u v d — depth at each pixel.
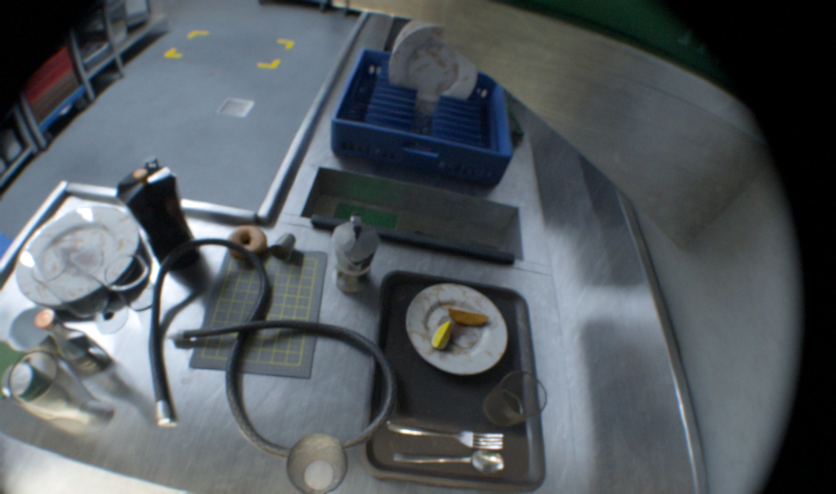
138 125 2.360
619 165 0.422
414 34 0.993
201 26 3.309
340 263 0.714
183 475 0.556
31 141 2.005
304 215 0.922
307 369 0.675
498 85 1.201
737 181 0.399
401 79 1.102
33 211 1.868
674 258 0.535
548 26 0.291
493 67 0.355
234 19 3.461
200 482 0.555
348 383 0.675
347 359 0.699
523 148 1.165
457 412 0.667
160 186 0.608
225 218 0.830
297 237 0.840
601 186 0.732
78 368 0.616
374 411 0.644
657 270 0.569
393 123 1.009
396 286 0.797
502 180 1.056
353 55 1.363
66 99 2.181
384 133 0.947
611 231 0.676
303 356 0.687
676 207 0.455
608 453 0.568
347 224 0.708
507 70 0.355
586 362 0.685
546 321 0.810
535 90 0.367
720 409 0.406
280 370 0.667
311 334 0.713
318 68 3.035
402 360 0.706
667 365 0.484
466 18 0.298
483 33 0.306
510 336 0.768
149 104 2.503
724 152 0.373
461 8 0.291
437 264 0.854
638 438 0.510
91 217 0.751
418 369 0.701
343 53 1.317
